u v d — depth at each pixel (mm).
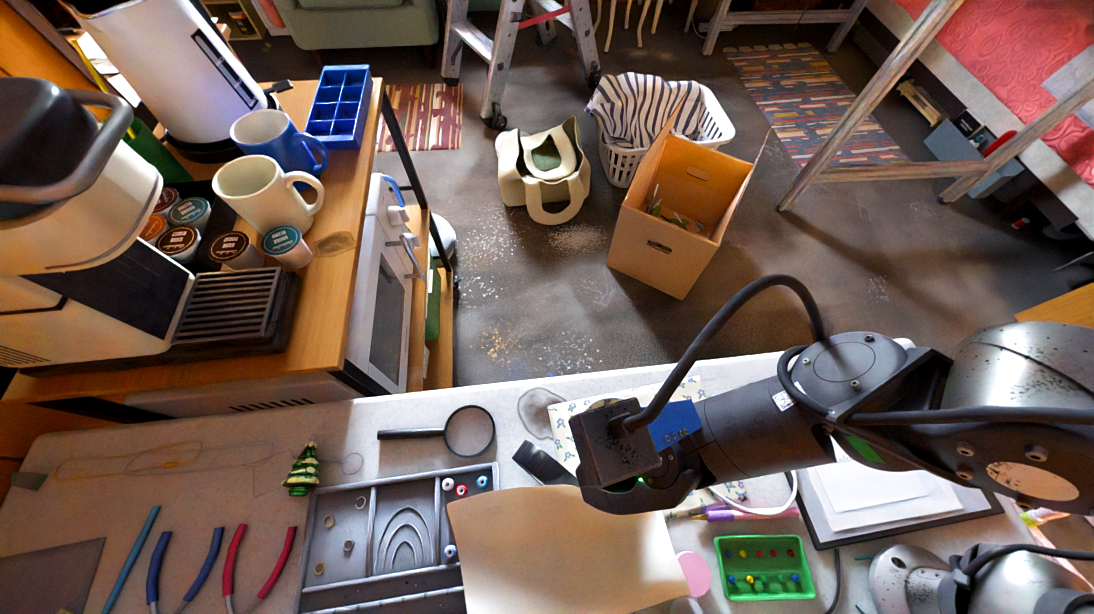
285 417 499
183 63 531
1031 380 172
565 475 400
